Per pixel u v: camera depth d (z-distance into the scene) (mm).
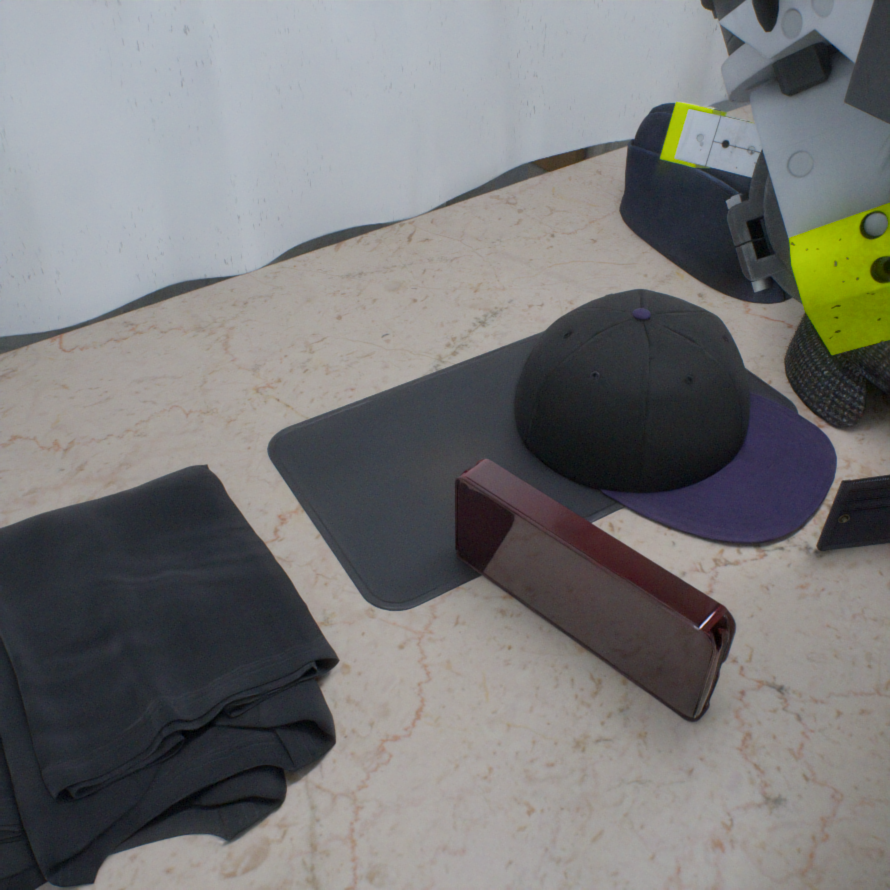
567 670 589
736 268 879
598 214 1023
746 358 826
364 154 963
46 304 857
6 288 838
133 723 541
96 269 866
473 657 597
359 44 892
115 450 749
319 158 944
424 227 1008
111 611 591
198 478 687
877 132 232
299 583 645
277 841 511
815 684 579
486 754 547
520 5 985
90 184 822
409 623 618
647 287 914
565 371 688
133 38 782
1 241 809
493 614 622
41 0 724
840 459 728
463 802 526
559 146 1129
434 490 708
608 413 671
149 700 542
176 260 918
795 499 684
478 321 875
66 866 497
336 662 581
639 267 941
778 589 634
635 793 528
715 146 350
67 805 512
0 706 552
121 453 746
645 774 537
